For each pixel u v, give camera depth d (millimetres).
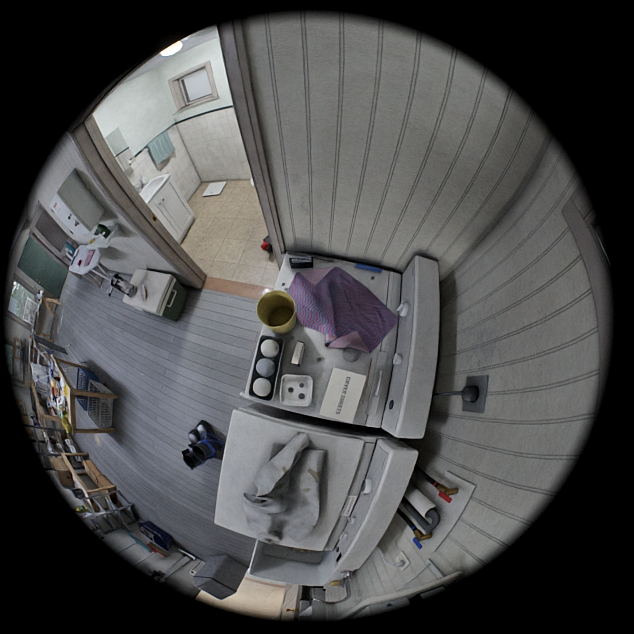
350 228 772
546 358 229
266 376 750
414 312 687
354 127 371
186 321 1850
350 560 366
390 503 470
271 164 545
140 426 1503
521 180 251
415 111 264
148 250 1311
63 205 365
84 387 1508
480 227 519
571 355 136
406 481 496
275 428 712
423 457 645
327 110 336
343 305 877
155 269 1706
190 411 1582
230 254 2064
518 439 233
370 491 540
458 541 162
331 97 294
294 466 650
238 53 130
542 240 247
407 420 568
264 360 756
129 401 1584
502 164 259
